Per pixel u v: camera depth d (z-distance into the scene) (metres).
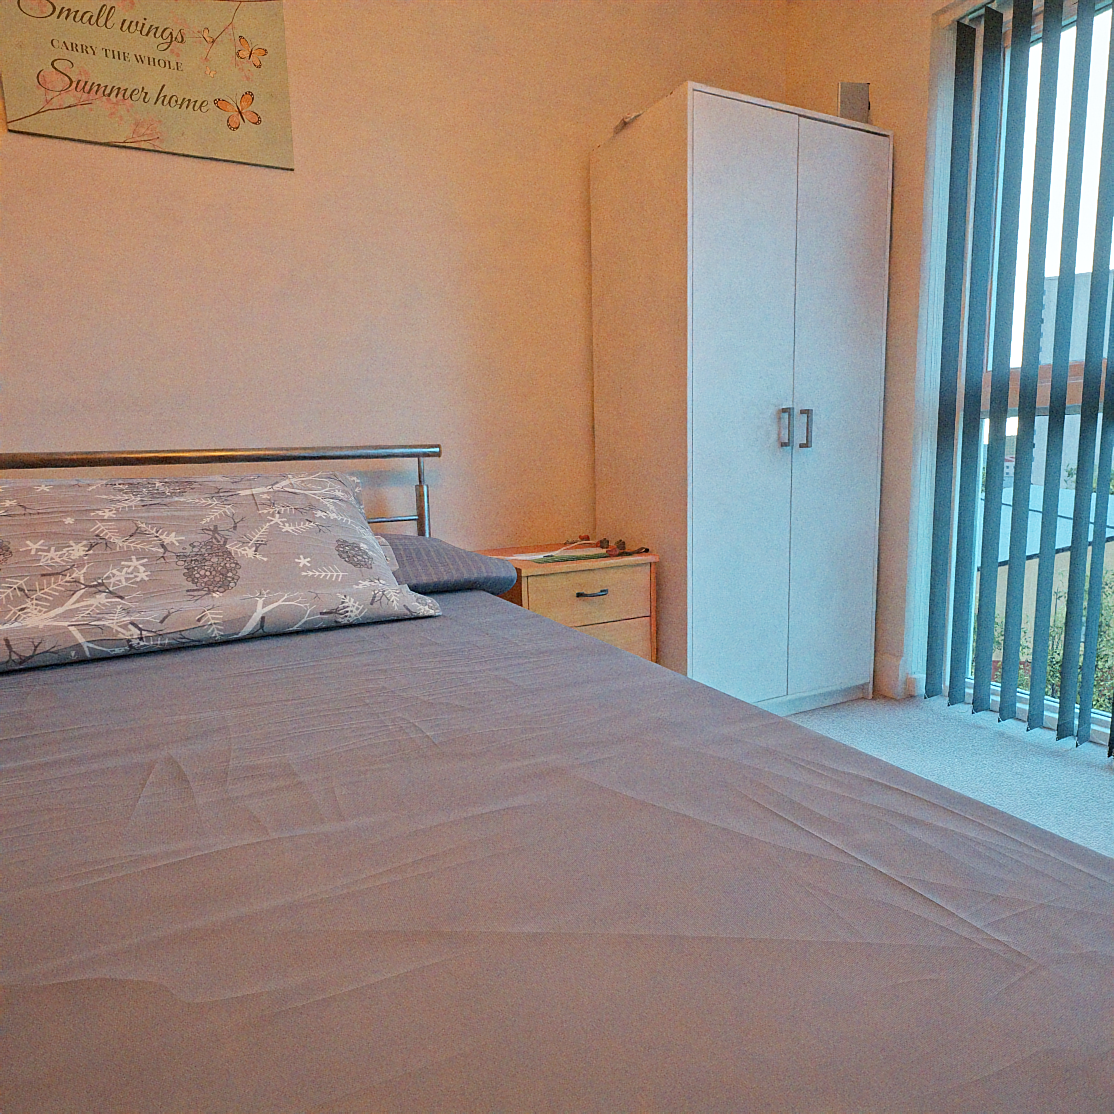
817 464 2.263
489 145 2.238
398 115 2.111
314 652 1.248
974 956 0.475
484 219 2.258
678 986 0.455
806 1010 0.433
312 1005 0.447
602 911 0.530
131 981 0.472
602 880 0.568
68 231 1.799
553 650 1.221
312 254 2.051
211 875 0.590
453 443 2.297
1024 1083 0.380
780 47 2.674
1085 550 2.023
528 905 0.540
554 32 2.288
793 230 2.116
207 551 1.399
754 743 0.821
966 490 2.269
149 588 1.308
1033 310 2.055
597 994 0.450
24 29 1.703
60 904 0.556
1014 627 2.189
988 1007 0.432
